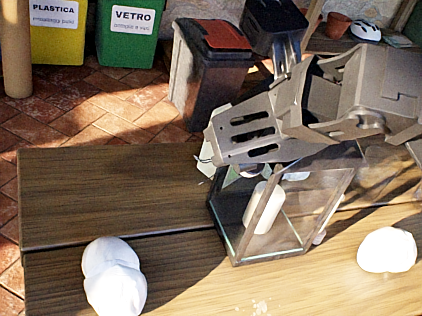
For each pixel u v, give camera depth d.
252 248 0.629
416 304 0.643
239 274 0.604
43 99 2.034
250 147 0.354
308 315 0.580
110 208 0.637
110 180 0.682
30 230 0.573
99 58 2.381
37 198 0.618
